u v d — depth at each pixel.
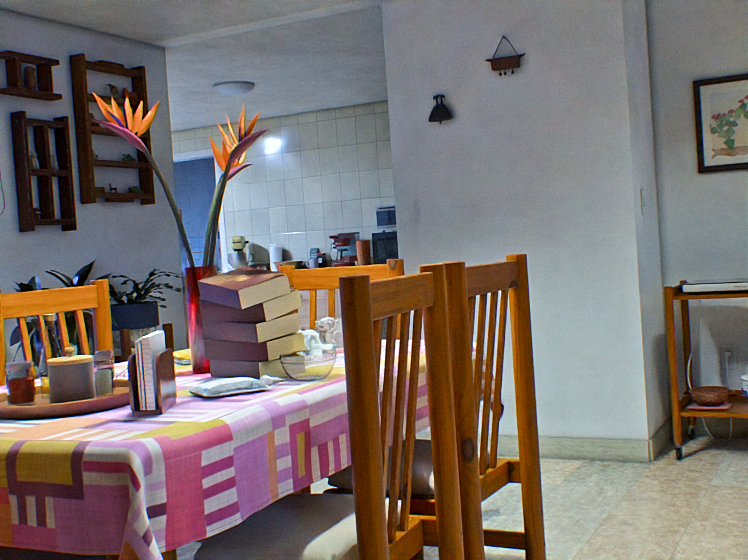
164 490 1.592
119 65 5.137
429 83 4.681
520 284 2.602
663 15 4.715
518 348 2.610
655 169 4.772
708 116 4.634
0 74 4.510
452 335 2.234
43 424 1.884
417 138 4.726
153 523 1.584
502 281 2.495
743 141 4.567
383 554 1.733
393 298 1.881
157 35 5.284
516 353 2.615
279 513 2.056
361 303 1.715
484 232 4.593
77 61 4.886
